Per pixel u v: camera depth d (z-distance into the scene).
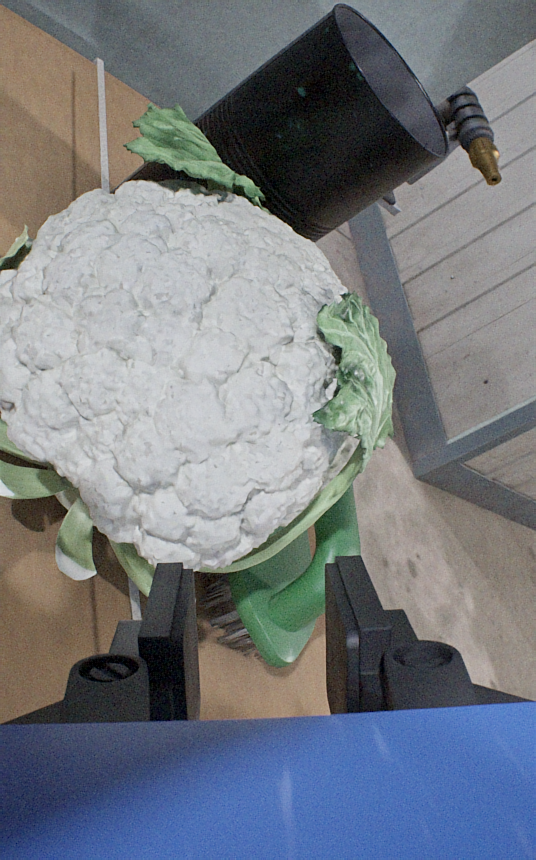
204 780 0.085
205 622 0.466
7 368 0.326
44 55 0.578
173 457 0.315
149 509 0.325
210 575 0.485
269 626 0.444
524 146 2.642
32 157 0.520
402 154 0.442
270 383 0.320
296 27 0.720
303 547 0.498
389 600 2.197
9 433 0.338
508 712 0.101
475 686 0.134
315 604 0.442
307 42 0.436
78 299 0.321
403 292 2.815
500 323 2.550
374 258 2.936
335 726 0.099
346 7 0.457
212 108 0.482
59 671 0.379
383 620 0.142
